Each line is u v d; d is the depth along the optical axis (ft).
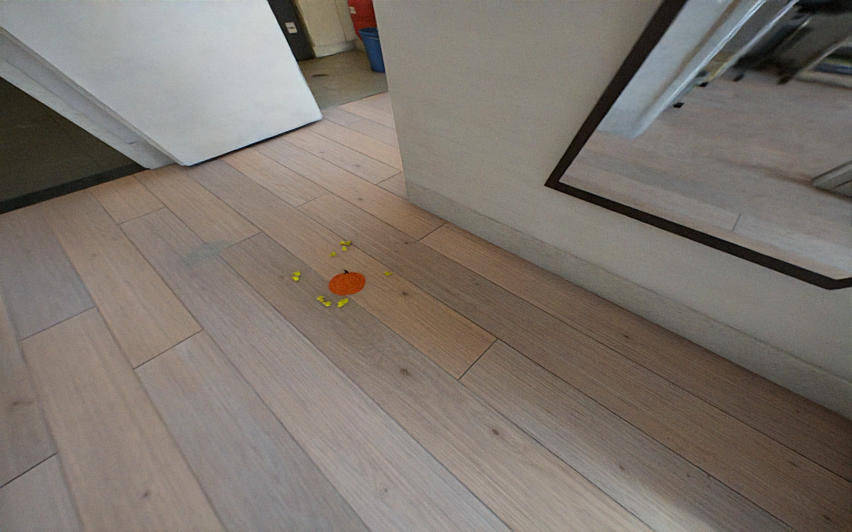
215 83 2.940
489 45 1.121
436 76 1.407
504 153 1.557
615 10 0.817
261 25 2.903
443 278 2.247
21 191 2.960
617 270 1.797
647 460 1.454
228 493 1.358
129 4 2.194
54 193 2.967
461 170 1.937
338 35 6.499
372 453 1.468
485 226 2.329
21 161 3.370
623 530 1.278
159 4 2.306
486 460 1.450
